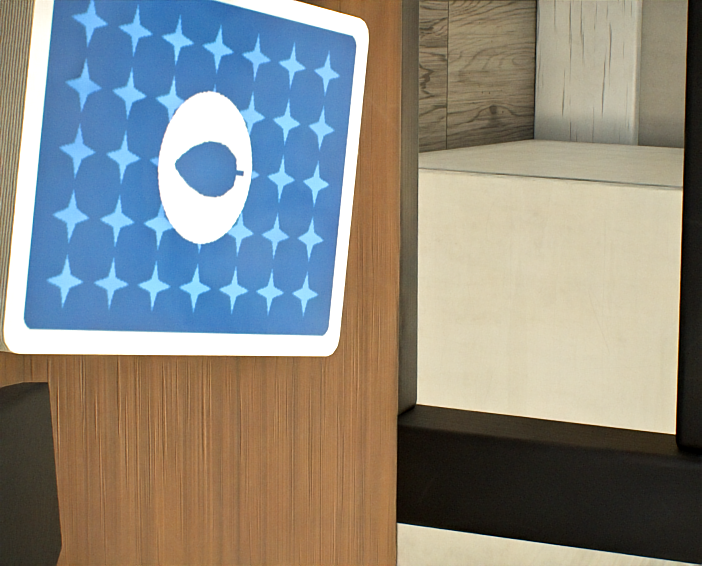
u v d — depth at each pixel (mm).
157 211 305
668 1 1886
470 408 1634
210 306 319
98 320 296
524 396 1601
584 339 1561
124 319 301
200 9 309
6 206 279
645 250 1519
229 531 352
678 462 495
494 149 1845
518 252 1587
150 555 334
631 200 1520
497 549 1636
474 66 1867
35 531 102
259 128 325
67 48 284
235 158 321
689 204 492
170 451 335
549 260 1571
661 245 1510
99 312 296
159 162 304
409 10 526
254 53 322
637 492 501
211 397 344
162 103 304
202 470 344
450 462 524
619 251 1532
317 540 376
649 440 513
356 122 350
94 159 292
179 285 312
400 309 536
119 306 300
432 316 1645
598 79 1926
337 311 350
